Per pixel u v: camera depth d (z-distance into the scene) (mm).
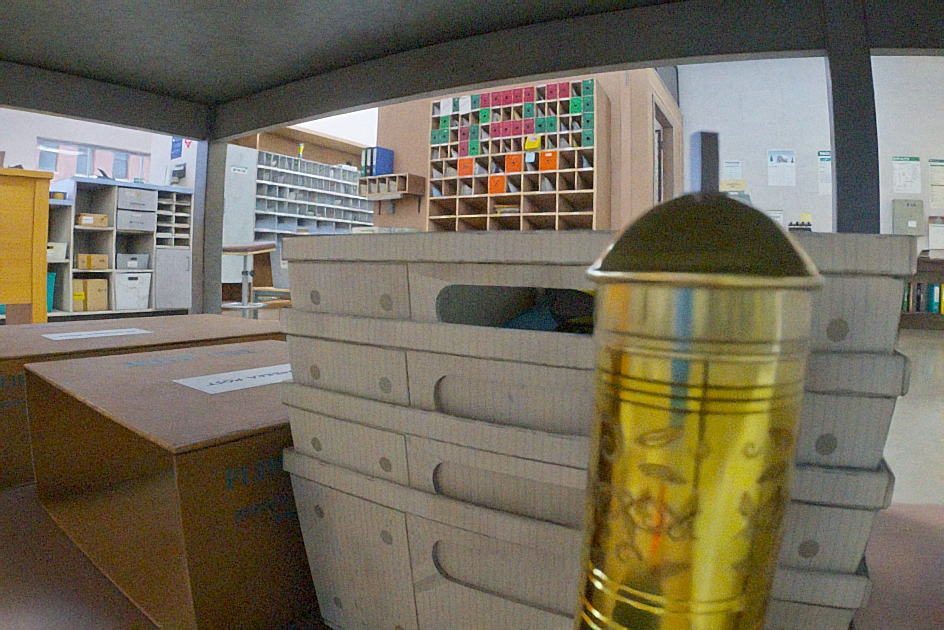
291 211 6115
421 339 248
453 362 243
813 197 5481
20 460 436
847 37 450
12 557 315
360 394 274
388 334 258
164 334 654
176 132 913
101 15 553
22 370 442
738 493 103
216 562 265
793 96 5530
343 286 276
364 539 276
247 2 570
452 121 4597
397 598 270
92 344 537
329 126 6784
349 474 273
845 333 164
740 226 107
